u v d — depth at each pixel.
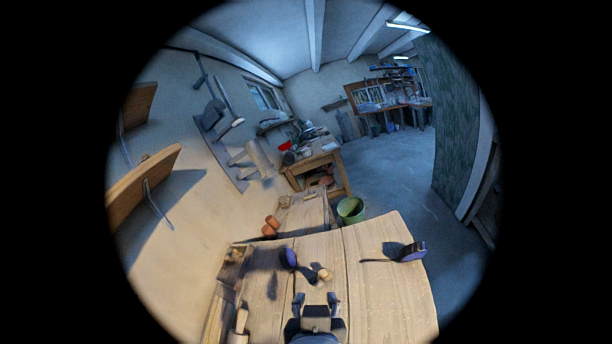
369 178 1.683
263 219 0.814
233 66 0.803
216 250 0.405
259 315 0.182
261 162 0.586
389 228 0.260
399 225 0.249
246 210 0.692
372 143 2.577
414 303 0.084
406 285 0.128
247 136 0.909
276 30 0.565
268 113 1.470
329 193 1.496
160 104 0.184
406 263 0.166
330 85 2.557
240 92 0.909
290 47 1.072
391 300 0.121
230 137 0.711
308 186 1.815
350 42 1.114
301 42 0.992
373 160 2.002
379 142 2.463
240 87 0.918
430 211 0.778
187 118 0.374
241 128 0.850
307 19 0.442
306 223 0.699
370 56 1.739
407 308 0.085
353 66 2.086
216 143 0.574
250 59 0.966
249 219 0.689
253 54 0.916
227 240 0.487
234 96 0.809
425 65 0.268
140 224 0.113
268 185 1.016
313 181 1.868
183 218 0.309
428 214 0.775
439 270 0.353
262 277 0.296
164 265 0.147
